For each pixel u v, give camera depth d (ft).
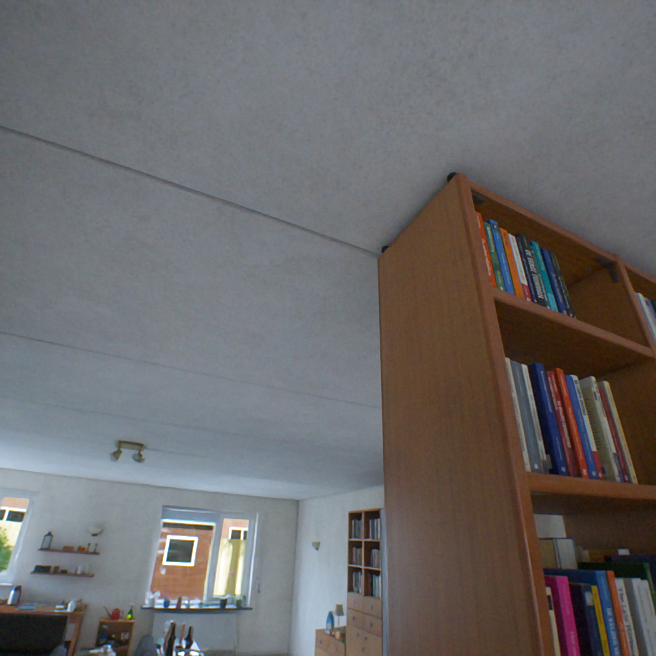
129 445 11.758
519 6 1.877
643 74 2.111
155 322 4.980
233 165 2.830
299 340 5.267
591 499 2.076
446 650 1.807
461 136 2.550
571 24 1.927
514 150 2.619
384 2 1.902
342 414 8.189
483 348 2.101
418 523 2.229
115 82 2.300
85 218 3.352
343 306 4.474
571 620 1.578
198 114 2.482
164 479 19.606
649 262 3.557
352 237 3.463
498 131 2.502
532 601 1.495
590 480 1.956
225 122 2.529
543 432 2.061
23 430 11.217
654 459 2.705
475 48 2.070
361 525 16.244
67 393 7.787
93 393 7.695
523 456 1.803
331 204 3.132
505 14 1.914
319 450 11.493
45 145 2.709
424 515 2.200
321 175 2.884
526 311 2.381
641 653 1.698
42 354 6.065
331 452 11.682
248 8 1.946
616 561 2.178
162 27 2.029
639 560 2.243
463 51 2.088
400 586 2.228
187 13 1.969
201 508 23.695
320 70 2.218
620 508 2.586
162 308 4.665
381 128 2.529
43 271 4.072
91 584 19.495
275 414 8.385
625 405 2.986
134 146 2.703
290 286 4.165
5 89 2.328
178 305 4.591
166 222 3.374
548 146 2.574
